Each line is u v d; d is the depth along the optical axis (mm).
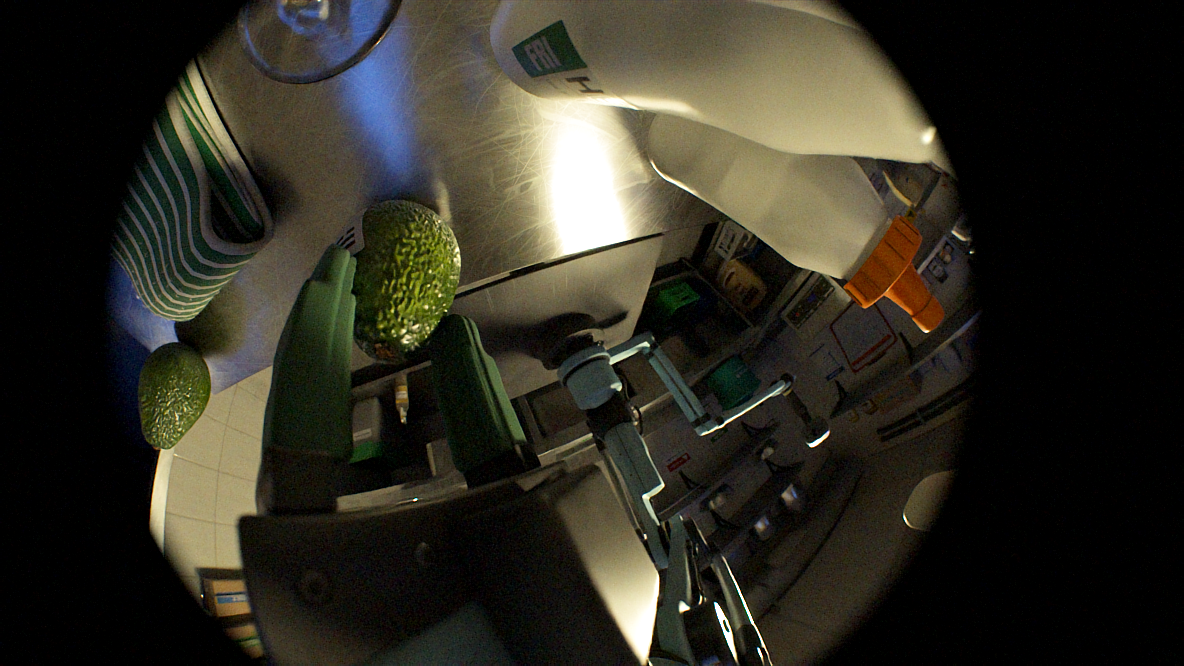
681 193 194
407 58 64
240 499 370
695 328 2198
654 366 550
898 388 524
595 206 176
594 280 448
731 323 2206
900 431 523
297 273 114
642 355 1371
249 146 50
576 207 171
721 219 246
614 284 481
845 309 937
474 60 76
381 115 80
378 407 1306
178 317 52
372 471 1353
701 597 95
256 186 64
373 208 87
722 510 1189
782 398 1621
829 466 1085
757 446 1187
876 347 666
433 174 116
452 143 107
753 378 1254
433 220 100
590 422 421
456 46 68
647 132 137
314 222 101
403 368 1555
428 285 88
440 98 86
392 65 63
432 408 1730
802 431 320
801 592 407
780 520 1007
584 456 1558
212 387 116
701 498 1068
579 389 452
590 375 449
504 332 461
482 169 126
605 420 410
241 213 59
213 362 105
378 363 1415
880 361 749
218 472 330
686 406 475
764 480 1240
